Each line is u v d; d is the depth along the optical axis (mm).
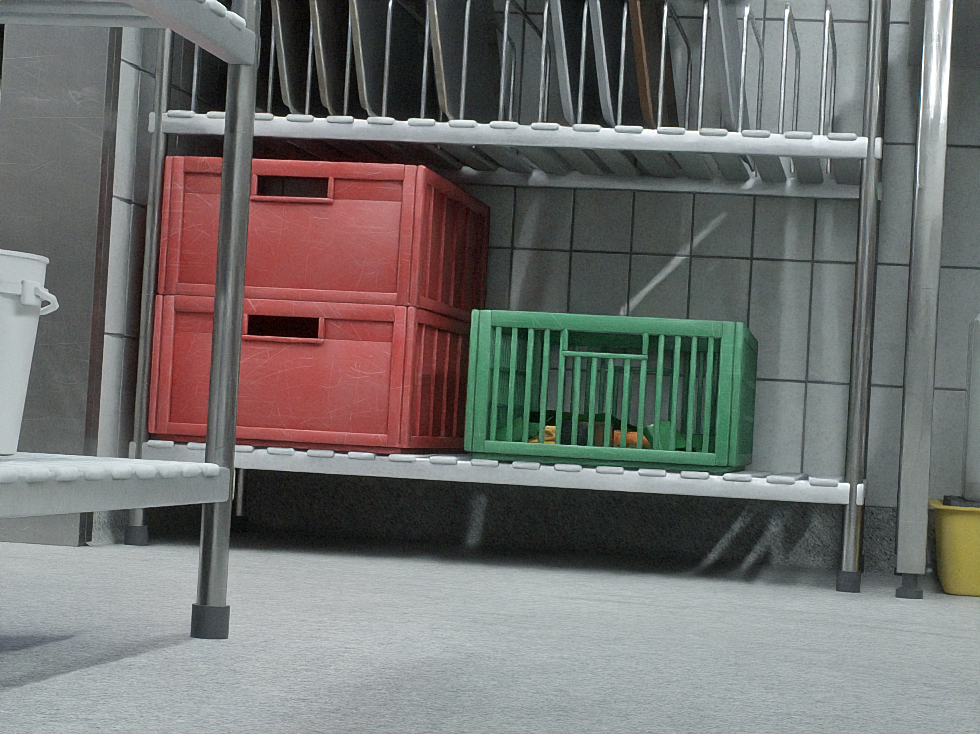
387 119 3521
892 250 4009
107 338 3543
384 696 1772
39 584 2684
